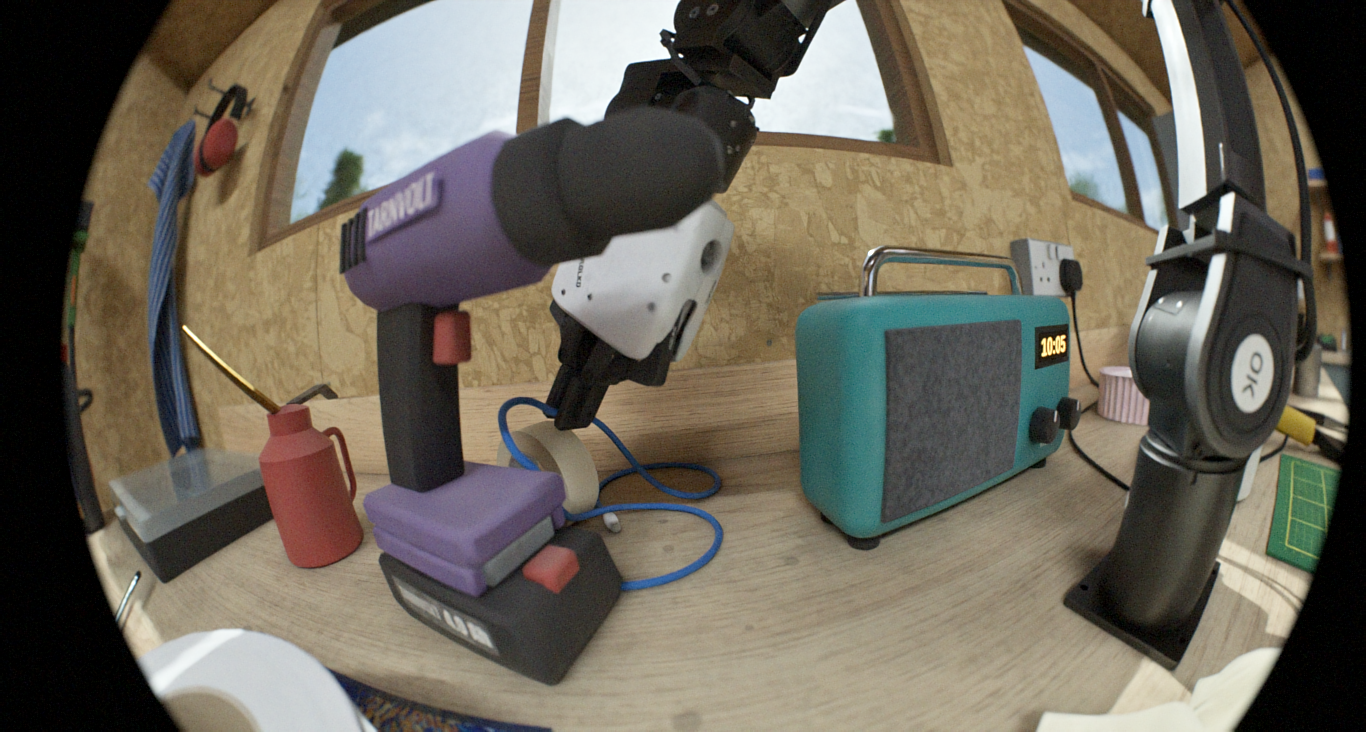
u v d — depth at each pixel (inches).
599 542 6.88
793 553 8.38
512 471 6.96
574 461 9.62
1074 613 3.76
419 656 4.41
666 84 8.52
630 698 4.39
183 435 9.26
